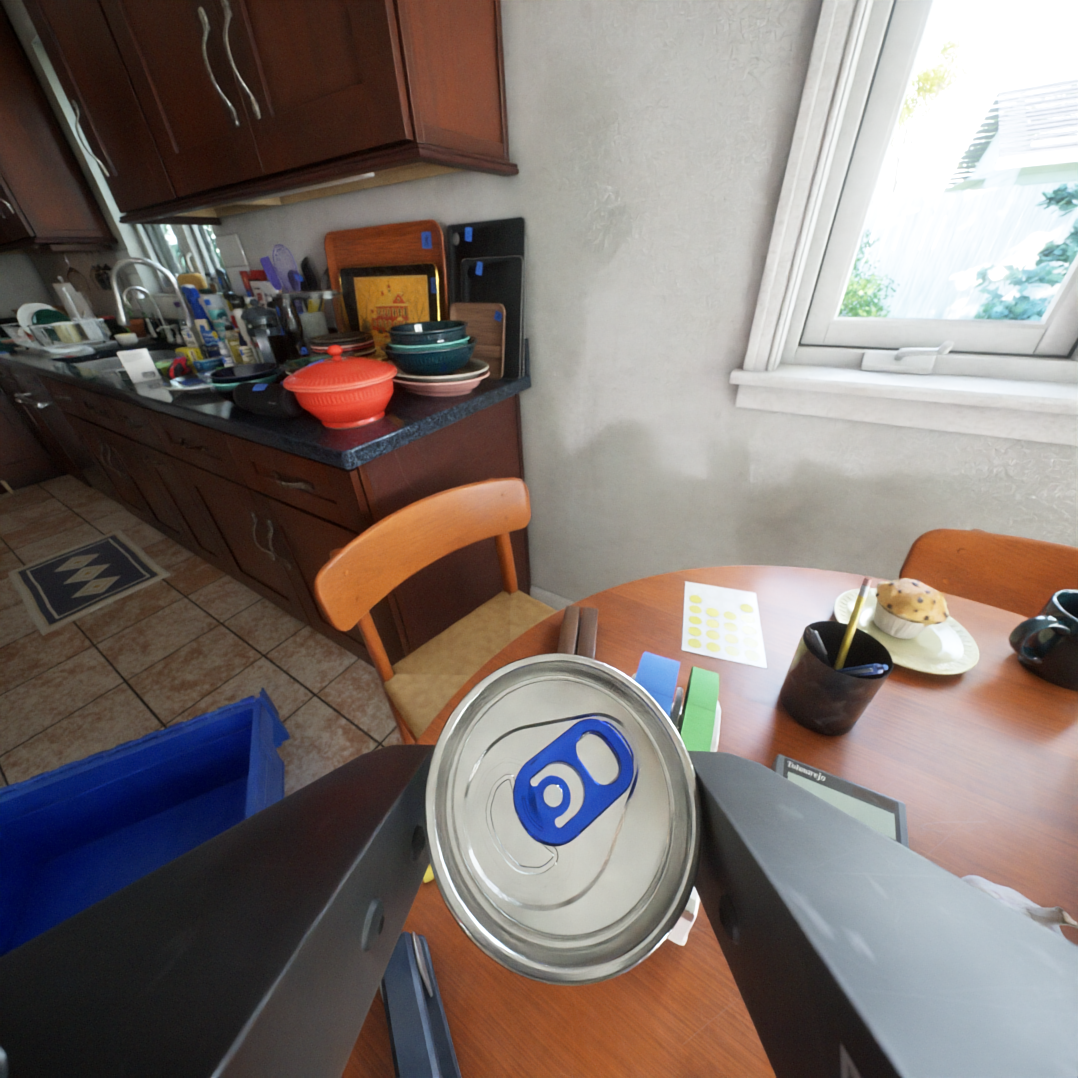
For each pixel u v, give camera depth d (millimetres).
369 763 91
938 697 498
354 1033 60
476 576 1383
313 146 904
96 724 1377
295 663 1550
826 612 621
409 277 1298
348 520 982
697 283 919
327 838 66
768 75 720
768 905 58
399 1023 271
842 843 65
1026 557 702
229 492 1331
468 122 887
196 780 1142
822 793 396
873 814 380
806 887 56
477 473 1244
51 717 1407
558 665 100
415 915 355
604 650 581
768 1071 279
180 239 2034
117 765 1028
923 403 802
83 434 2105
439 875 74
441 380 1047
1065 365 749
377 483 947
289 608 1579
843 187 809
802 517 1032
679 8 739
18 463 2898
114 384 1421
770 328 879
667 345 1012
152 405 1249
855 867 60
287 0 792
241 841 66
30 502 2803
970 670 527
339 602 770
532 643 598
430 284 1265
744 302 889
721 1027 296
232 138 1019
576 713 95
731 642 581
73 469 2724
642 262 957
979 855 371
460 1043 296
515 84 926
